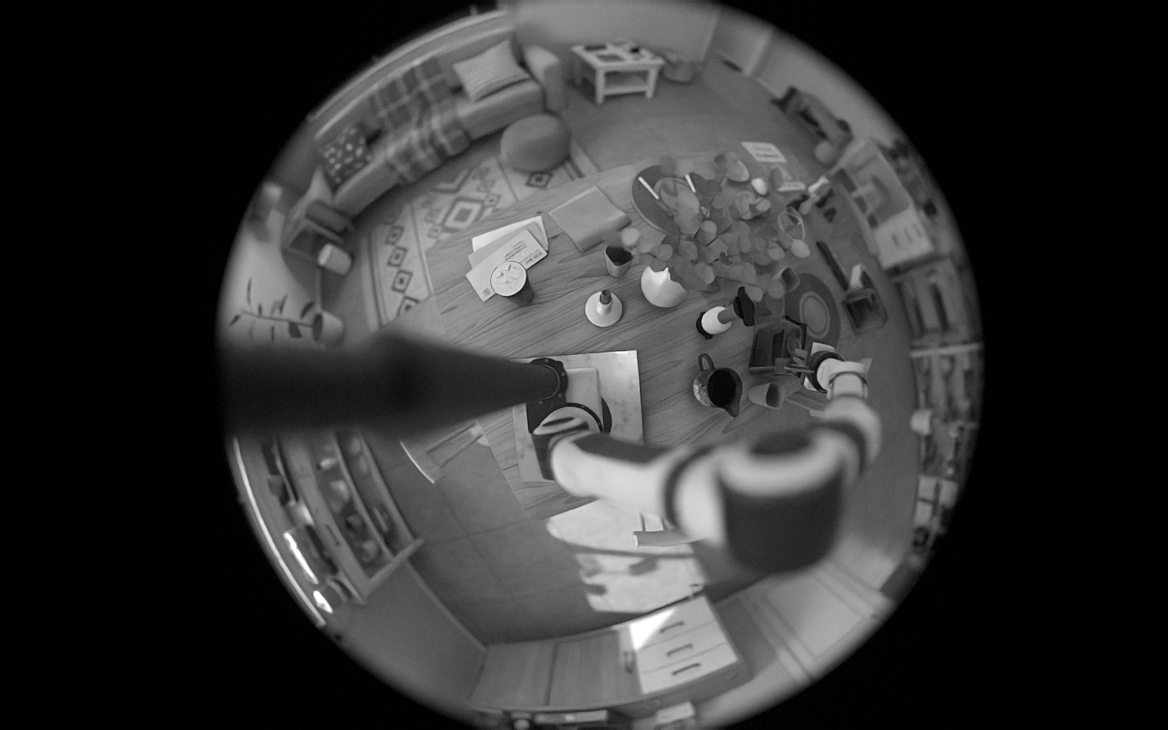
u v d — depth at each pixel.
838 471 0.076
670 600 1.348
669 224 0.345
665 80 1.603
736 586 1.359
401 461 1.364
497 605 1.315
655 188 0.703
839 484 0.075
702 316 0.678
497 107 1.123
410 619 0.931
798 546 0.076
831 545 0.073
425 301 1.424
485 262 0.675
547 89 1.118
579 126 1.525
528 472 0.646
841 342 0.699
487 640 1.279
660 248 0.389
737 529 0.099
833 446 0.088
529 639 1.296
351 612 0.576
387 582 1.003
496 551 1.348
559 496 0.654
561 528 1.370
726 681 0.552
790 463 0.091
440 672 0.722
